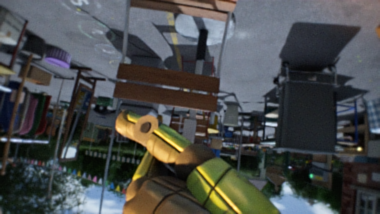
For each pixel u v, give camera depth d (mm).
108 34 1742
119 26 1589
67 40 1934
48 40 1963
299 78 1723
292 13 1151
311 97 1656
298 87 1708
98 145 11865
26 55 1944
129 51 2065
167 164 92
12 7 1349
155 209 67
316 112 1618
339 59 1562
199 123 1849
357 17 1035
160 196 70
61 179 12709
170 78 691
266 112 3743
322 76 1673
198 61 1318
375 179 3060
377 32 1060
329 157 4281
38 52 1876
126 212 72
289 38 1423
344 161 4028
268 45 1576
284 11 1149
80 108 2882
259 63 1930
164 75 691
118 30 1656
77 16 1480
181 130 1242
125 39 677
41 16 1493
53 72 3102
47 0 1276
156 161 102
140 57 2125
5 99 2302
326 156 4335
